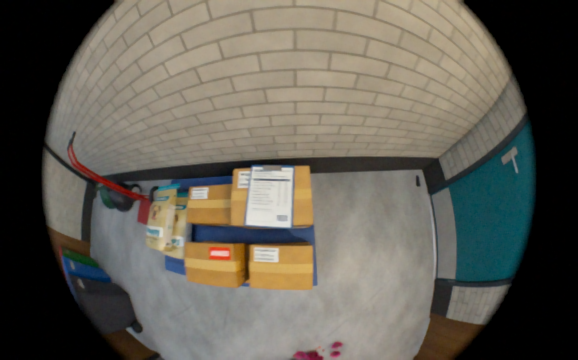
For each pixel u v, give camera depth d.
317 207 1.162
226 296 0.901
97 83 0.181
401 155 0.981
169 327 0.672
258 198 0.741
